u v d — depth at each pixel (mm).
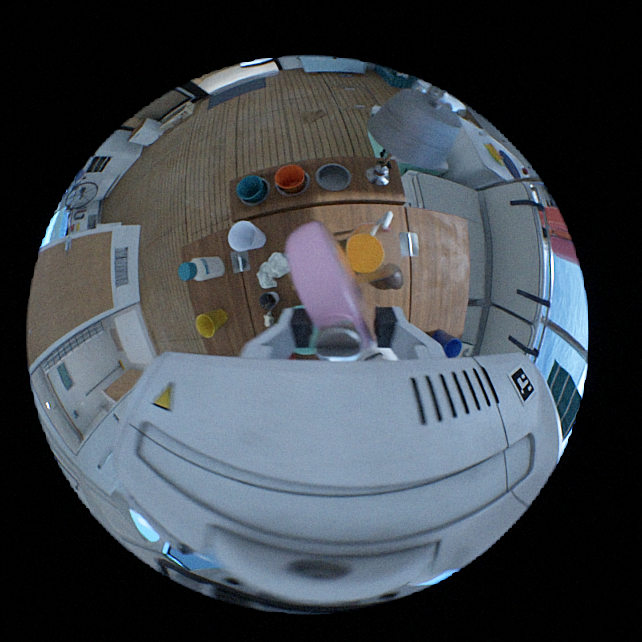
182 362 63
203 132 602
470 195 403
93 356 1455
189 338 1550
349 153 742
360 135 637
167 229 1093
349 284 83
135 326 1642
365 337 92
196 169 831
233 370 57
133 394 50
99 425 654
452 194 440
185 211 1024
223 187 931
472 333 713
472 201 416
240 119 570
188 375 57
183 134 554
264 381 52
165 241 1145
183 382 55
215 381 54
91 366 1373
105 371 1723
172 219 1051
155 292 1384
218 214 1035
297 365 56
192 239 1132
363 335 90
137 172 692
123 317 1630
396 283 399
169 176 830
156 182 839
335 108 492
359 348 72
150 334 1639
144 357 1858
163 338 1621
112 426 835
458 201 446
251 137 702
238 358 62
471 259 557
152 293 1394
